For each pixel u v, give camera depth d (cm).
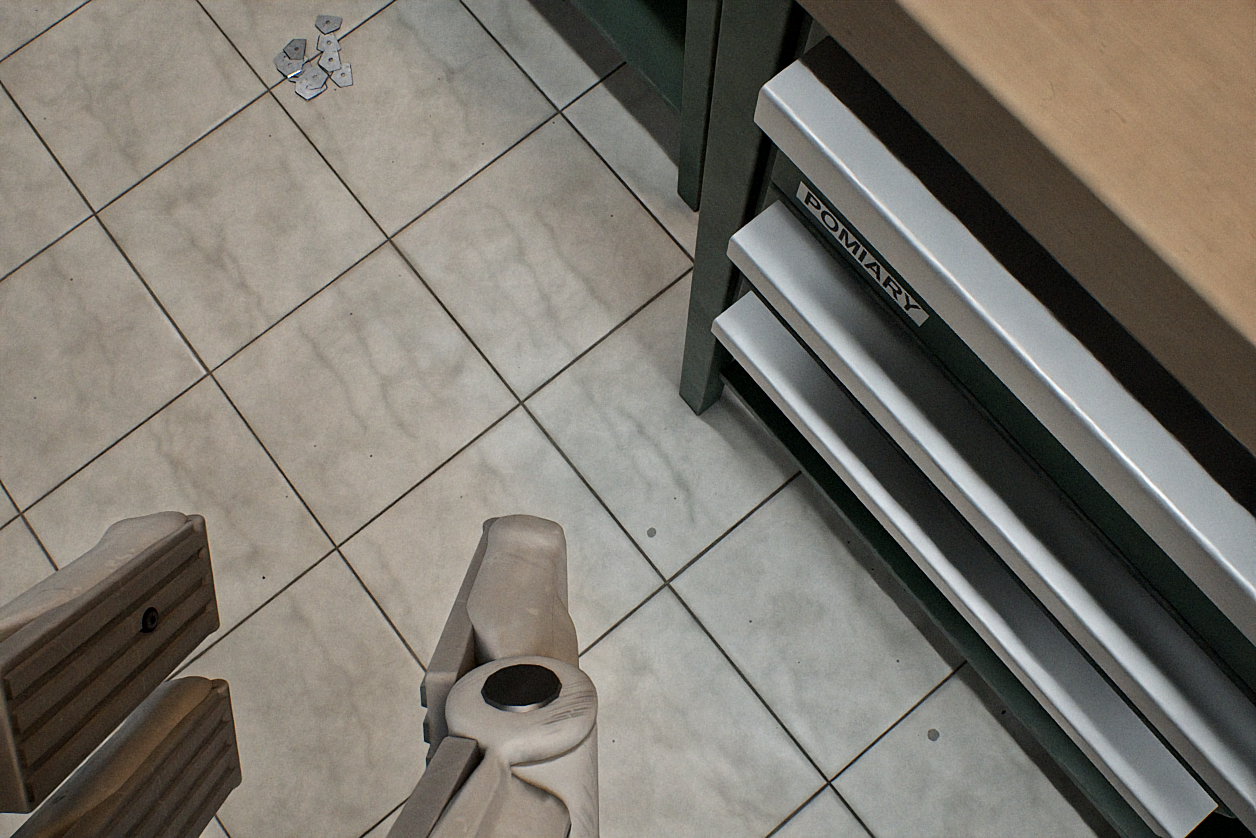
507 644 10.3
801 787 105.3
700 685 108.3
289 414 117.7
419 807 7.7
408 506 114.4
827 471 95.4
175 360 120.0
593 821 9.4
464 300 120.3
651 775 106.2
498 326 119.3
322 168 125.4
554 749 8.7
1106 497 39.4
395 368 118.6
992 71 25.7
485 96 126.9
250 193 125.0
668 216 121.9
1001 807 104.0
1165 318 25.9
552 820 8.5
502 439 115.9
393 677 109.8
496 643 10.3
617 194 122.9
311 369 119.0
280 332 120.3
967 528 56.5
